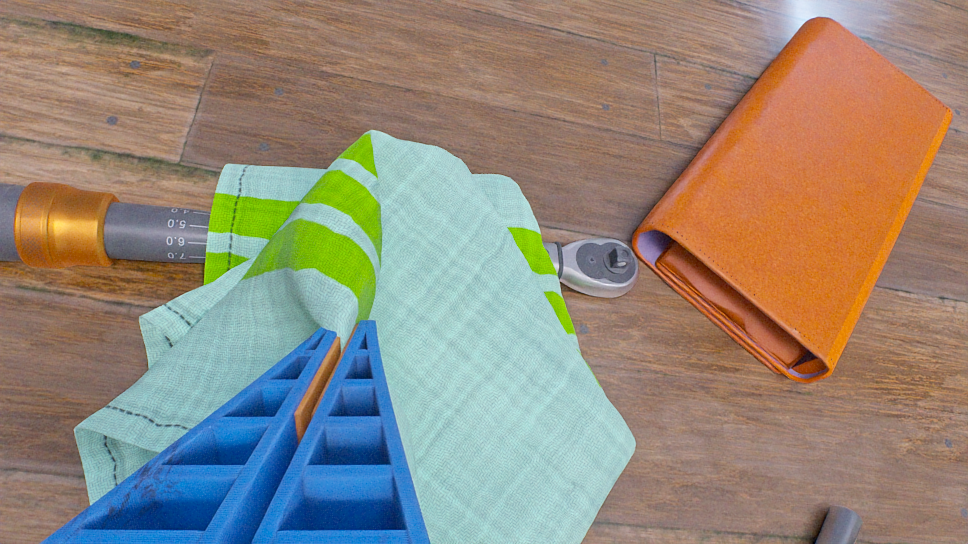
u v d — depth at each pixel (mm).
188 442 99
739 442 243
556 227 264
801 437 250
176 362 185
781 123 284
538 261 228
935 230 318
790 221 261
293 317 167
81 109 237
